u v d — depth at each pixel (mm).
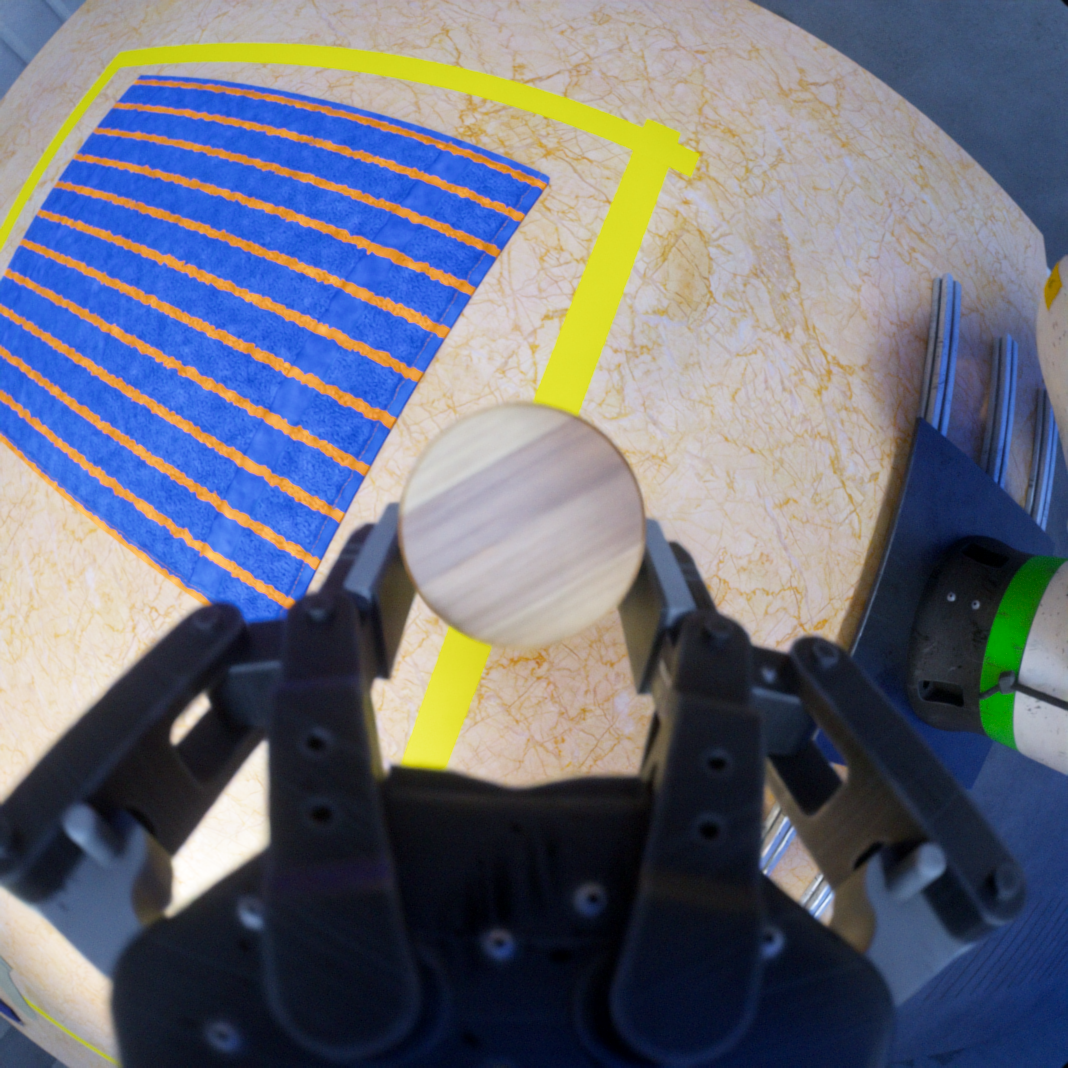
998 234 308
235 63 248
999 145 621
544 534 95
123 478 260
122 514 261
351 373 270
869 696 64
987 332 308
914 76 618
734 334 289
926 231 299
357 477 273
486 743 290
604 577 95
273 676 72
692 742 52
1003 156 642
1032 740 175
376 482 278
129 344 255
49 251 241
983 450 309
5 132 218
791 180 287
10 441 248
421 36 260
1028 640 187
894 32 531
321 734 50
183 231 254
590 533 95
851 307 295
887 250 296
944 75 554
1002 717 201
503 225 271
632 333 284
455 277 271
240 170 254
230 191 255
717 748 52
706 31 275
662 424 288
